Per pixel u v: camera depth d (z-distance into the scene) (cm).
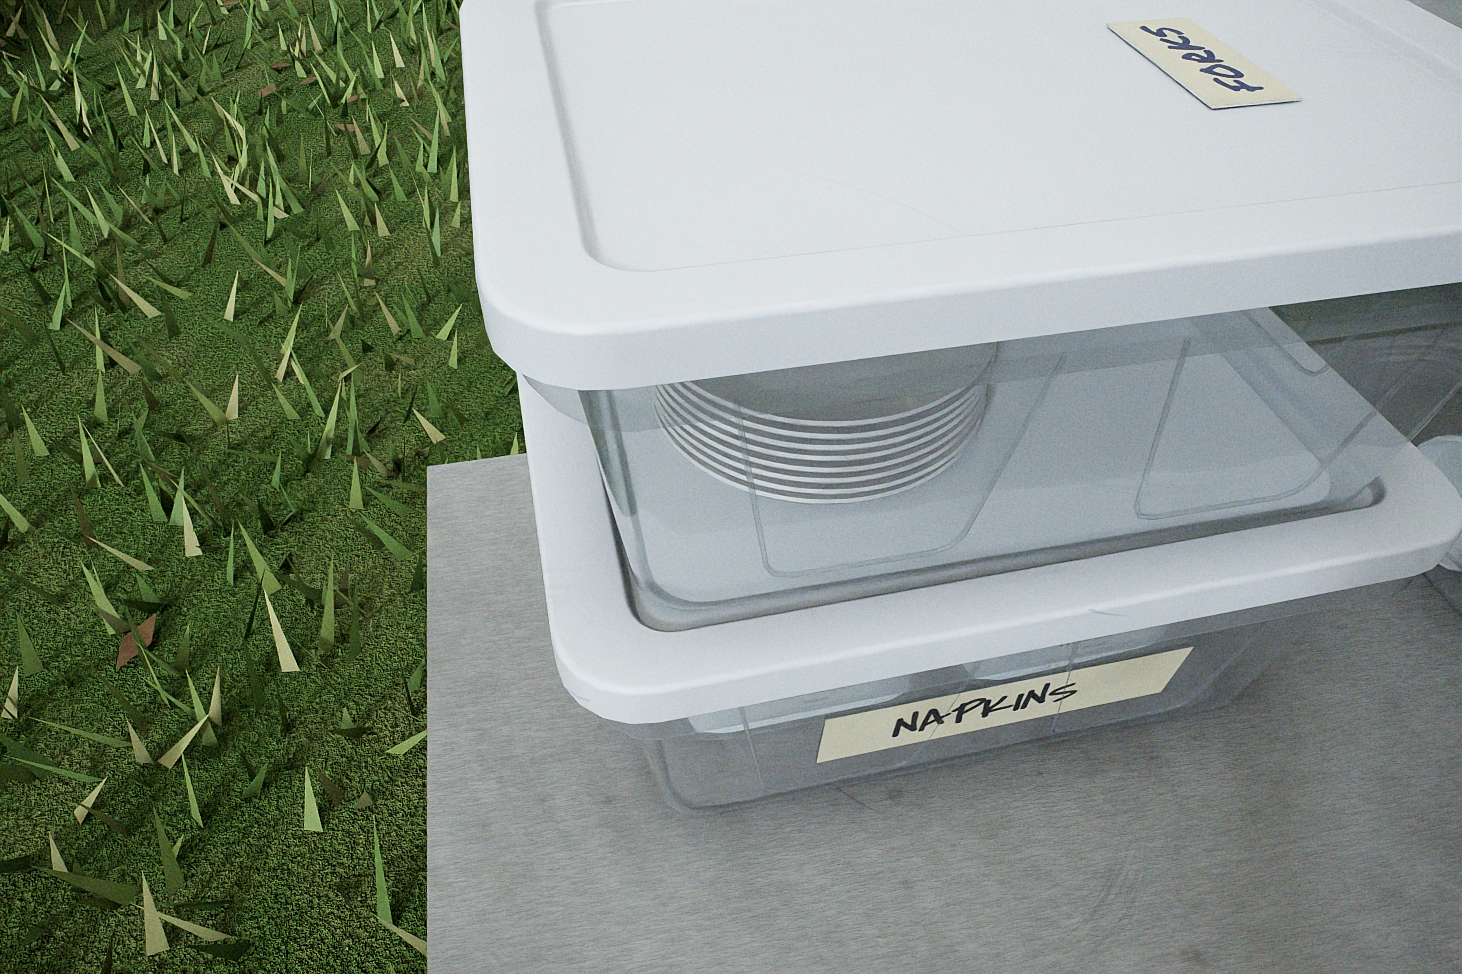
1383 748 59.2
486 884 53.2
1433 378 84.1
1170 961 50.5
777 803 56.5
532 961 50.4
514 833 55.2
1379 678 62.7
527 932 51.4
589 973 50.0
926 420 44.2
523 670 62.8
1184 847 54.8
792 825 55.6
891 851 54.6
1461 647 64.4
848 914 52.1
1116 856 54.4
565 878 53.4
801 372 47.2
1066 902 52.6
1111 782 57.6
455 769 57.9
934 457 46.4
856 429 43.8
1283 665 63.4
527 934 51.3
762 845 54.8
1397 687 62.2
